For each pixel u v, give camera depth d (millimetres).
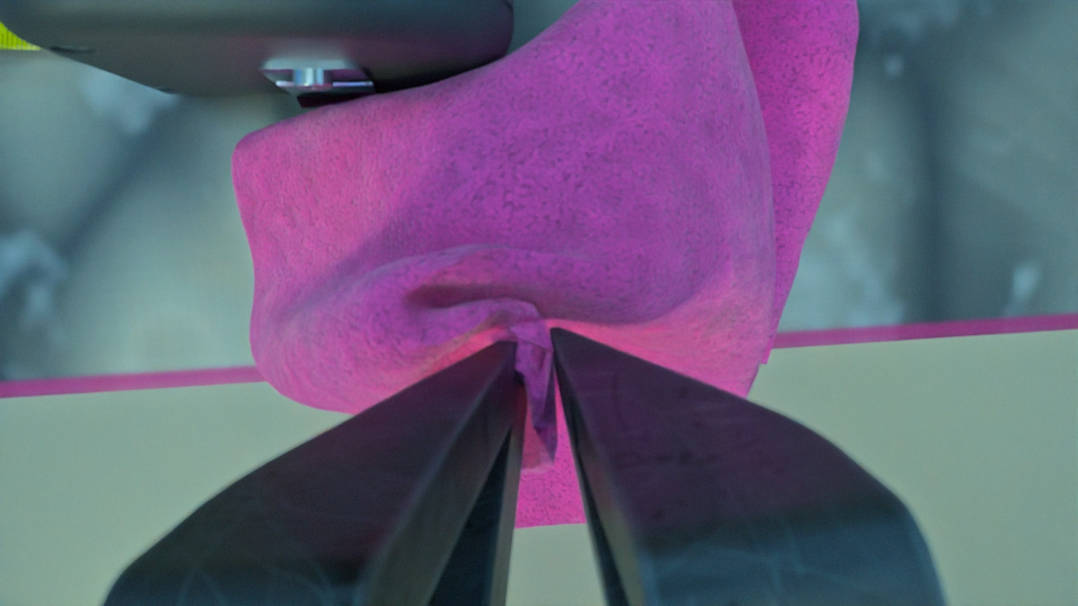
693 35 148
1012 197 204
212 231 197
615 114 137
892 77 200
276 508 68
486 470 96
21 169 193
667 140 139
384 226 146
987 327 208
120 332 198
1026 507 215
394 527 63
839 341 207
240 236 197
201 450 204
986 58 200
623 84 139
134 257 197
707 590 54
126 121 193
